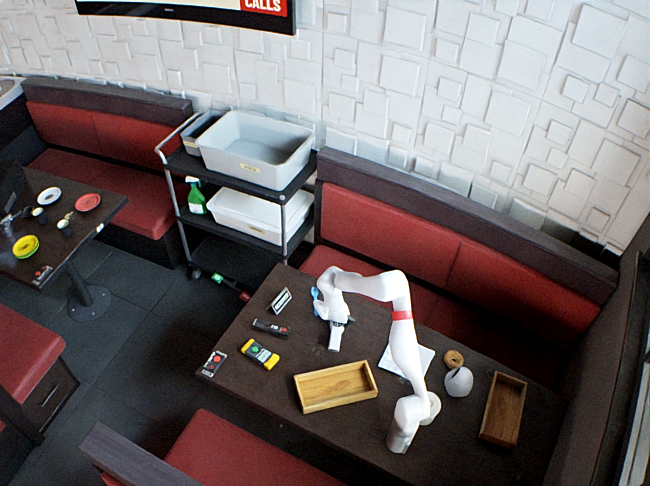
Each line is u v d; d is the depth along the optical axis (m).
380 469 1.963
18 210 2.717
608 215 1.855
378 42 1.786
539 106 1.655
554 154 1.780
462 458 1.952
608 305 1.938
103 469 1.788
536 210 2.070
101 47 2.489
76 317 3.253
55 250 2.537
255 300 2.305
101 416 2.952
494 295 2.340
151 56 2.404
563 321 2.196
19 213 2.605
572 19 1.267
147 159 2.988
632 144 1.526
